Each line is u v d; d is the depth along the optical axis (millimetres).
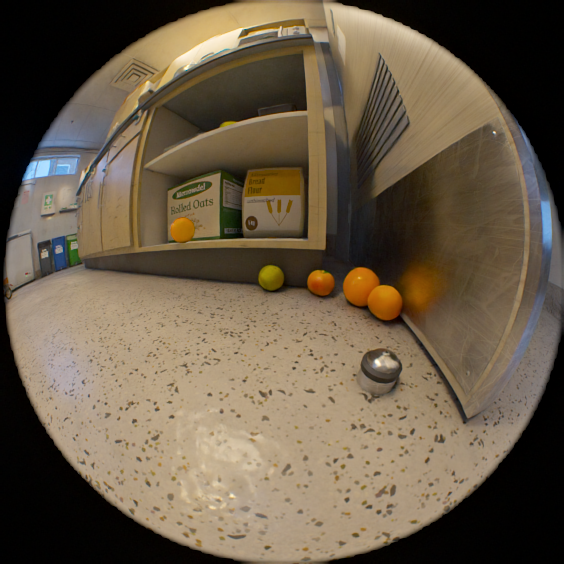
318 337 227
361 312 299
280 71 300
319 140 286
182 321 253
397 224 270
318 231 349
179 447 66
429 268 170
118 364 124
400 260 263
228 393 130
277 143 454
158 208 582
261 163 629
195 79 250
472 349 76
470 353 78
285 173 555
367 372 127
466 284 99
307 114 269
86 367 90
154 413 87
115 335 175
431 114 81
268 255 447
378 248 391
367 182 459
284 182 548
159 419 83
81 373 77
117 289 385
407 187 210
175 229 407
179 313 280
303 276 441
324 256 927
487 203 58
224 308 313
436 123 82
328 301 355
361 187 546
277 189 552
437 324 142
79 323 164
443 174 111
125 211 456
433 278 160
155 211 569
